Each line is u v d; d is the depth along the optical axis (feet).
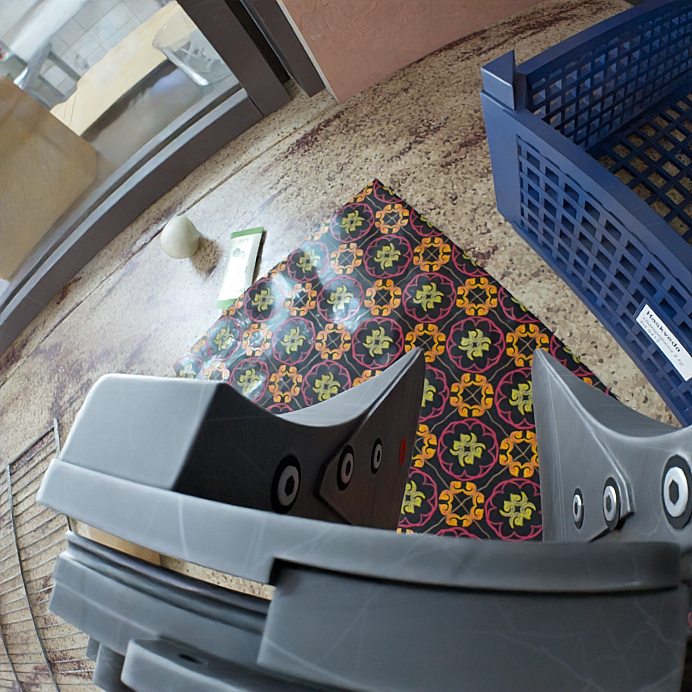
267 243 1.179
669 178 0.790
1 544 1.295
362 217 1.077
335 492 0.221
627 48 0.649
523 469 0.757
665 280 0.499
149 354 1.224
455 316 0.905
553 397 0.332
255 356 1.064
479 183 0.991
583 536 0.224
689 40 0.683
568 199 0.618
